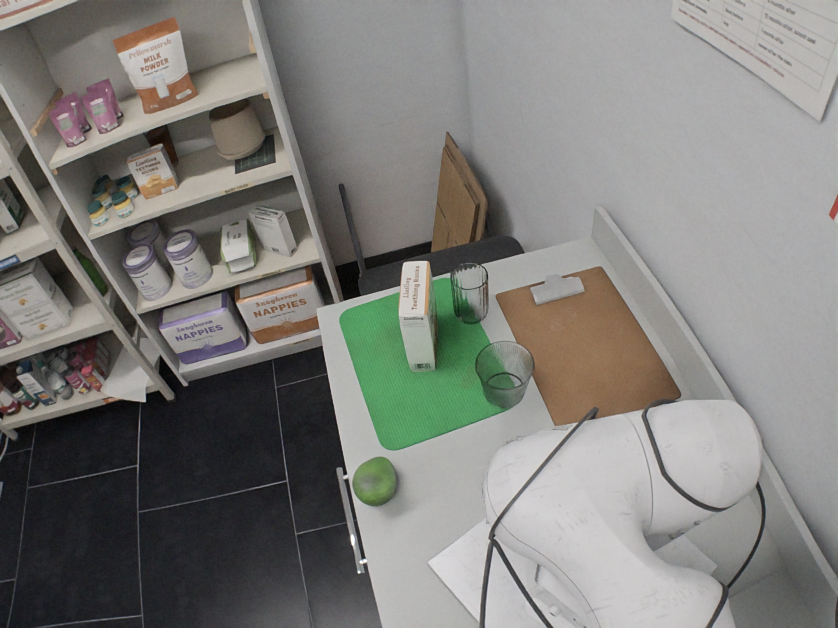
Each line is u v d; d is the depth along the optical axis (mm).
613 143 985
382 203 2161
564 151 1225
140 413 2068
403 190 2140
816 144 492
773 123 551
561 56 1074
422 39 1699
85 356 1962
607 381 902
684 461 396
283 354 2173
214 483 1839
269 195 1956
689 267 848
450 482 826
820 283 546
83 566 1639
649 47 756
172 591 1577
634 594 348
